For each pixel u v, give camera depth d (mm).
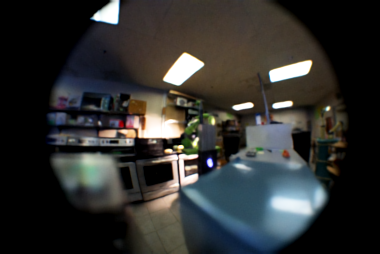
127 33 602
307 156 1217
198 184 397
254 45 929
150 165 1171
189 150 1022
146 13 420
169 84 2429
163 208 943
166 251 294
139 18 455
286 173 320
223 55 1322
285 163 434
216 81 2341
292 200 139
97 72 1059
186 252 310
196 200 267
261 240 68
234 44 1014
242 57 1291
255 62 1343
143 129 2039
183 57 1404
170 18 573
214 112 4608
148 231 485
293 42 533
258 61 1289
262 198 216
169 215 818
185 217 315
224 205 229
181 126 3076
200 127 1038
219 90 2924
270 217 122
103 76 1283
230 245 111
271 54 989
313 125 2639
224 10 462
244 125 6911
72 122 730
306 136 1282
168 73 1894
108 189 145
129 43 788
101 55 735
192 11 503
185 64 1625
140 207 847
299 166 325
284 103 3361
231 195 283
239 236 106
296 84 1586
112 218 123
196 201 263
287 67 1142
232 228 130
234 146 2818
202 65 1669
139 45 901
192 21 653
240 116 7223
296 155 512
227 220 158
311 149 2267
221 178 449
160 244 359
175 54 1293
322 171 496
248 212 172
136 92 2143
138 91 2184
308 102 2467
